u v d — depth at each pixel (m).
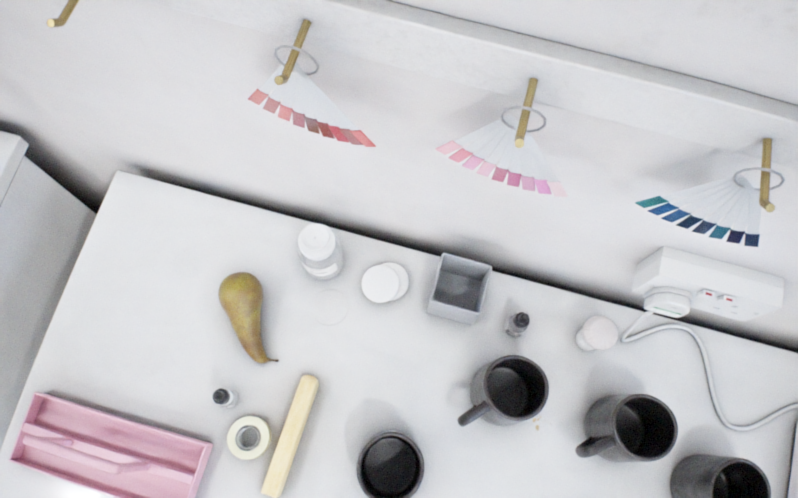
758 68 0.433
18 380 1.116
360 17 0.473
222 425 0.886
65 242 1.157
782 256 0.698
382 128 0.665
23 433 0.853
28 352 1.128
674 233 0.718
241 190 0.990
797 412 0.916
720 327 0.994
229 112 0.731
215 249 0.958
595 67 0.458
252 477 0.868
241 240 0.964
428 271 0.959
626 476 0.884
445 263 0.917
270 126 0.736
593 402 0.911
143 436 0.875
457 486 0.873
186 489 0.858
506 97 0.549
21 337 1.095
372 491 0.819
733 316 0.814
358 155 0.745
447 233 0.921
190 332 0.921
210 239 0.962
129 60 0.675
